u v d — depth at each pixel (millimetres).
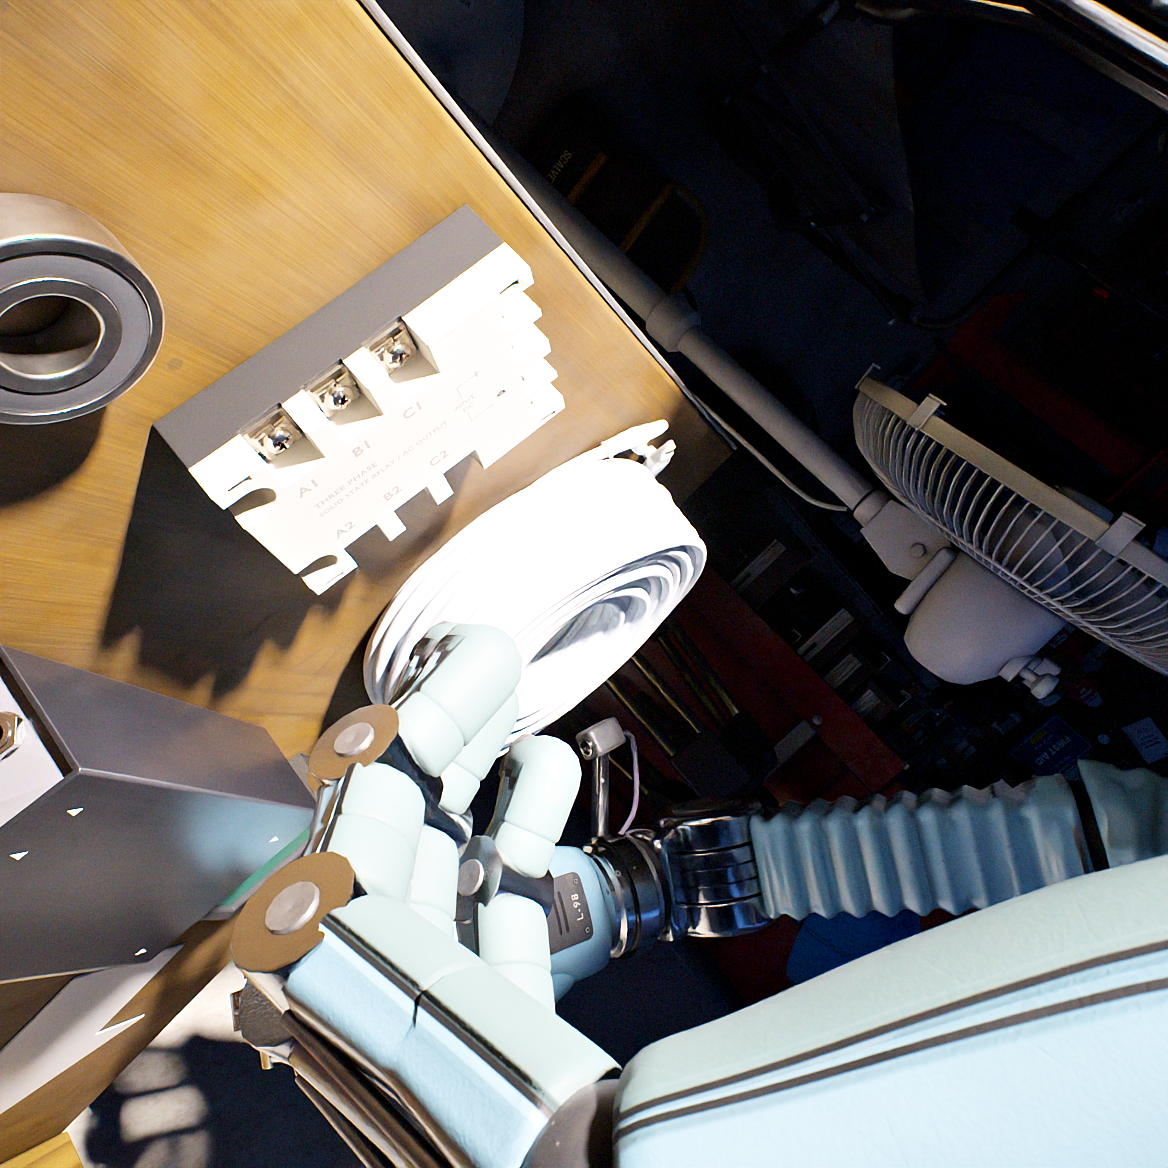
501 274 271
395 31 231
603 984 1364
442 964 100
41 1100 597
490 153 275
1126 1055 66
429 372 279
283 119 227
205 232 235
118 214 219
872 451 896
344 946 106
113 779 285
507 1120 85
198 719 370
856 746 1566
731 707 1443
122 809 301
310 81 225
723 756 1319
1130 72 376
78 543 282
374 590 407
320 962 107
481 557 392
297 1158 802
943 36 1710
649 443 479
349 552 373
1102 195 3729
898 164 1283
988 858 517
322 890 114
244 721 412
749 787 1348
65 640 308
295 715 445
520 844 185
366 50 229
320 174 243
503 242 274
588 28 1513
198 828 345
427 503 384
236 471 258
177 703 364
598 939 520
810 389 3236
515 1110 85
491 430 318
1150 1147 65
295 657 406
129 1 193
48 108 197
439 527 404
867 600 2965
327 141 238
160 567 311
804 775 1610
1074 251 1687
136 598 314
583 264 339
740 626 1656
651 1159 75
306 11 214
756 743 1410
